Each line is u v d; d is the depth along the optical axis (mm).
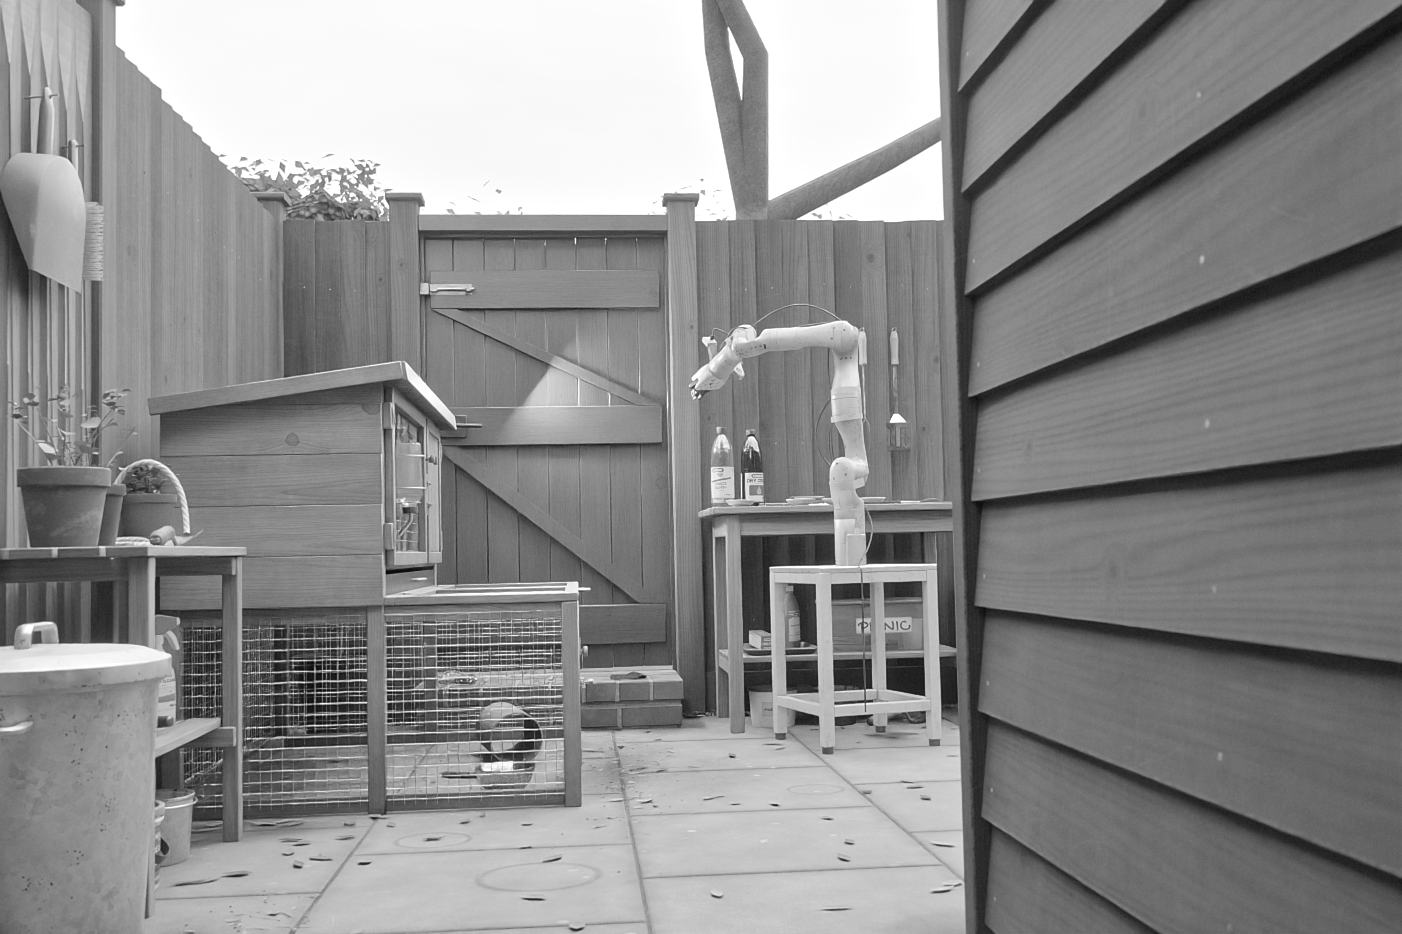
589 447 5085
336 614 3227
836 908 2286
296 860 2712
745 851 2731
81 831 1978
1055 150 1392
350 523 3223
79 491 2370
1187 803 1120
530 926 2220
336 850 2825
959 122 1701
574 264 5117
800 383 5112
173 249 3705
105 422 3066
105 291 3080
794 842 2805
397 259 4977
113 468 3114
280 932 2214
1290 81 924
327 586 3210
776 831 2918
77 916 1975
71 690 1960
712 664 5032
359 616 3231
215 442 3205
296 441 3222
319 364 4960
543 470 5064
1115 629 1266
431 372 5046
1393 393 813
